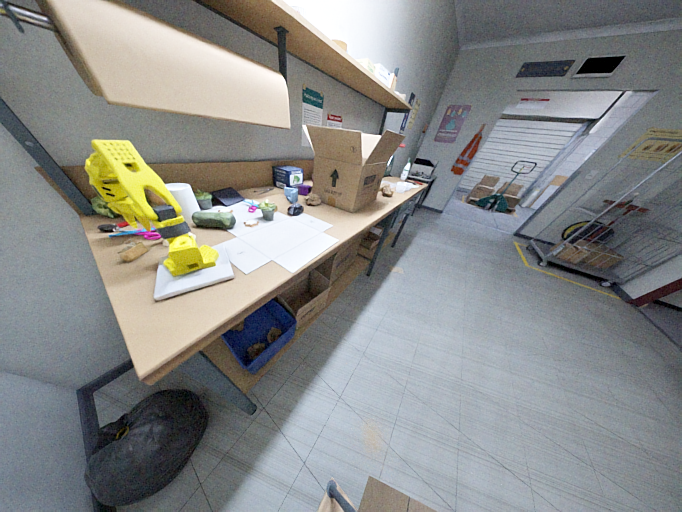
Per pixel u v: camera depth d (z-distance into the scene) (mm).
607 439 917
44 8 313
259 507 630
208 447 730
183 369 338
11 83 396
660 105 1994
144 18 364
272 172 1022
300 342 1138
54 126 458
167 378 901
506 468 786
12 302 534
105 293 699
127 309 307
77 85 457
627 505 739
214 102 490
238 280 395
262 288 384
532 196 5238
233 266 430
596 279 2296
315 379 978
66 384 737
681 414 1061
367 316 1372
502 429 897
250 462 711
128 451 512
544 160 5014
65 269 587
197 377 383
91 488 497
